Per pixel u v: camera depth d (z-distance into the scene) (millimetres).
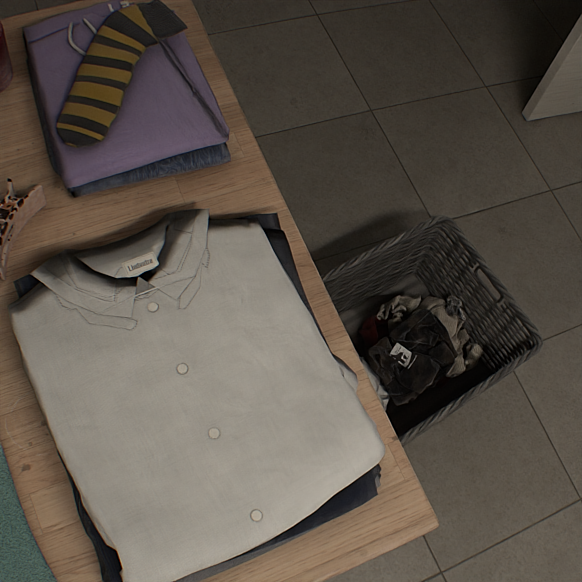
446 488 1724
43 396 644
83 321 689
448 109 2200
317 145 2021
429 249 1831
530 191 2151
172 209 823
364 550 728
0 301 728
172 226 758
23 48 858
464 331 1784
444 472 1739
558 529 1754
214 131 819
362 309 1845
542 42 2443
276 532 658
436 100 2202
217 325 717
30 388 702
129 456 646
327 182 1980
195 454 664
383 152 2069
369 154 2054
